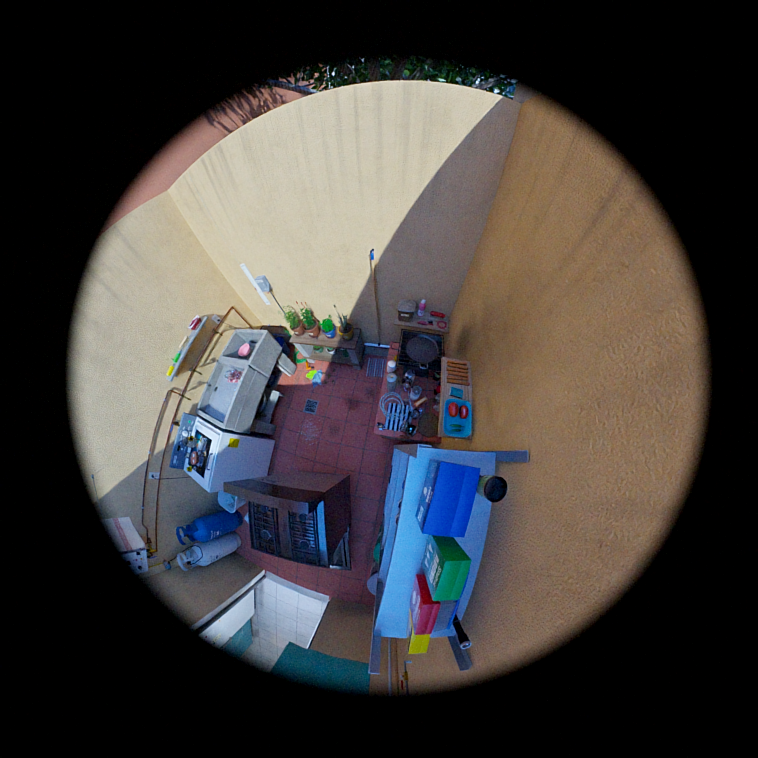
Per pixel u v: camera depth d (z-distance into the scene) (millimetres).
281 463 1760
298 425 1987
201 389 1201
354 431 1979
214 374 1338
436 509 329
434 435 1207
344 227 863
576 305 236
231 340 1520
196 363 1080
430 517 320
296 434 1935
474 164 397
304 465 1773
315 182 565
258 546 706
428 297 1351
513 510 324
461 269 1034
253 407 1465
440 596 185
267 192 564
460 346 1115
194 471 831
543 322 358
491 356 671
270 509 867
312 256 1085
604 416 160
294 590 958
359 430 1985
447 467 375
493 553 305
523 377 441
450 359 911
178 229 485
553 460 260
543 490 256
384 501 1625
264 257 1061
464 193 560
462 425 751
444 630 179
